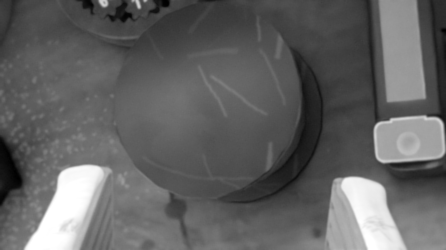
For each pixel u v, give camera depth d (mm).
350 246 167
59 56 320
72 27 320
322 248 275
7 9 327
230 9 251
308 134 279
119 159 305
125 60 260
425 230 265
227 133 245
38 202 314
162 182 250
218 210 289
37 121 319
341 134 279
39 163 316
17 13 330
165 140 252
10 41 329
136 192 301
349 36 282
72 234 158
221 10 252
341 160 277
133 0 297
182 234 292
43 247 153
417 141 237
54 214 167
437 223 264
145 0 295
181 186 248
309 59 286
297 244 278
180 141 250
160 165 251
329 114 281
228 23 250
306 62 286
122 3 299
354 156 276
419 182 268
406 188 269
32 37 326
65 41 320
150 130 254
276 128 240
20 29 328
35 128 319
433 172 252
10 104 325
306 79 282
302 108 275
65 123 315
